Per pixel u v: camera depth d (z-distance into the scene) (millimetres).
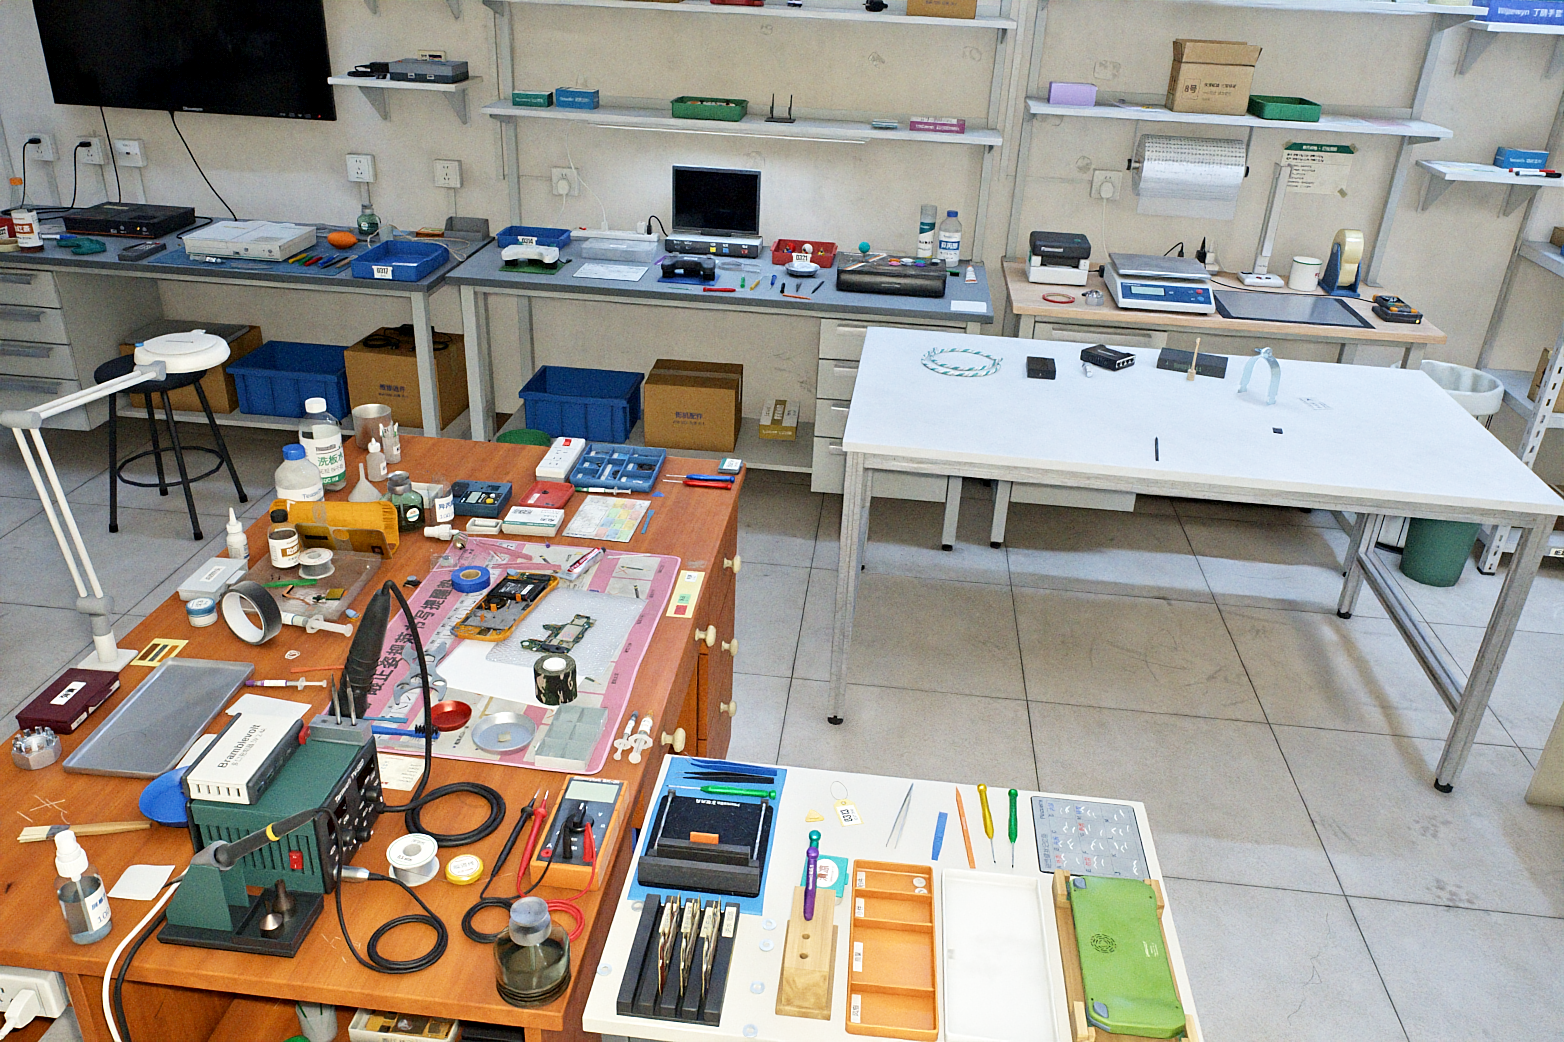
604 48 3771
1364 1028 2152
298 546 1949
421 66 3614
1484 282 3808
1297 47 3566
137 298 4077
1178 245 3856
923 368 3019
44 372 3804
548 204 4010
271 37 3778
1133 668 3192
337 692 1399
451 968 1234
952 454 2546
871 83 3735
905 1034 1174
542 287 3465
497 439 3791
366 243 3895
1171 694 3089
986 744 2862
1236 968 2266
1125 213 3829
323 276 3525
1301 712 3042
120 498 3830
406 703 1639
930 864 1403
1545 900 2468
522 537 2098
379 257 3696
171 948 1241
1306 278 3657
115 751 1520
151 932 1252
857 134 3563
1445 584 3681
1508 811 2722
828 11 3445
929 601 3466
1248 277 3712
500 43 3752
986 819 1463
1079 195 3819
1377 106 3614
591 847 1332
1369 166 3691
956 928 1312
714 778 1516
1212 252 3801
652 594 1935
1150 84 3653
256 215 4133
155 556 3502
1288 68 3594
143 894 1301
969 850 1420
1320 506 2504
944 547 3757
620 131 3879
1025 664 3186
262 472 4052
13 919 1267
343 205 4085
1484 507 2450
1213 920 2375
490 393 4243
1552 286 3792
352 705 1359
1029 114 3637
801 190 3903
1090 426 2707
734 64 3752
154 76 3871
